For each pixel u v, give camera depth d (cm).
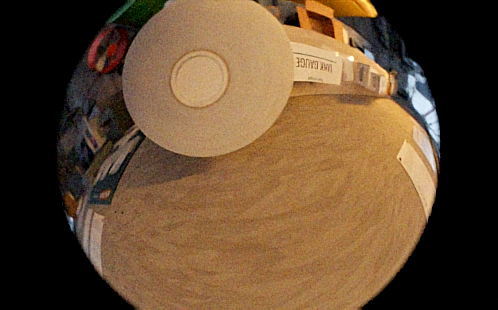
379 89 19.4
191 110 10.1
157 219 10.8
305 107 26.9
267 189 12.8
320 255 6.0
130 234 7.9
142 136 36.3
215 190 13.8
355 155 13.0
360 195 8.6
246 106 11.3
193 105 9.7
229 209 11.7
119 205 12.0
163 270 5.3
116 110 53.0
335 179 11.4
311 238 7.6
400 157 7.9
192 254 7.8
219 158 18.0
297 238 8.0
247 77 9.2
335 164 13.0
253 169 15.3
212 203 12.4
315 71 18.5
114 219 9.0
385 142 12.3
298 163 14.6
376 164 10.3
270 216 10.4
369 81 22.6
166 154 22.0
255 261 7.1
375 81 19.4
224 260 7.4
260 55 7.8
